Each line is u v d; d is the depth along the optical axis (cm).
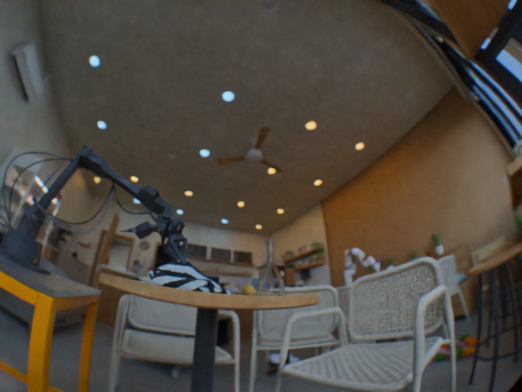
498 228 104.6
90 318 46.4
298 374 41.3
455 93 200.4
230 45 217.7
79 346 94.6
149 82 258.7
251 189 459.2
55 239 310.4
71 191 413.8
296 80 247.5
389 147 327.8
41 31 179.2
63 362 58.7
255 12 185.9
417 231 229.8
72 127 329.8
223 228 666.6
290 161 375.1
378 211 319.5
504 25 8.2
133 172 435.8
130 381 70.6
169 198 521.1
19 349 42.3
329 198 466.5
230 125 315.0
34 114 228.7
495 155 129.1
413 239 231.9
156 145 359.7
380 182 333.8
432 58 184.1
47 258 220.4
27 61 162.2
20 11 124.6
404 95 239.4
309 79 244.3
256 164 387.1
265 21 193.0
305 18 185.2
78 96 273.6
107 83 257.7
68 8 164.7
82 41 203.3
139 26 197.2
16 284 18.8
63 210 380.4
